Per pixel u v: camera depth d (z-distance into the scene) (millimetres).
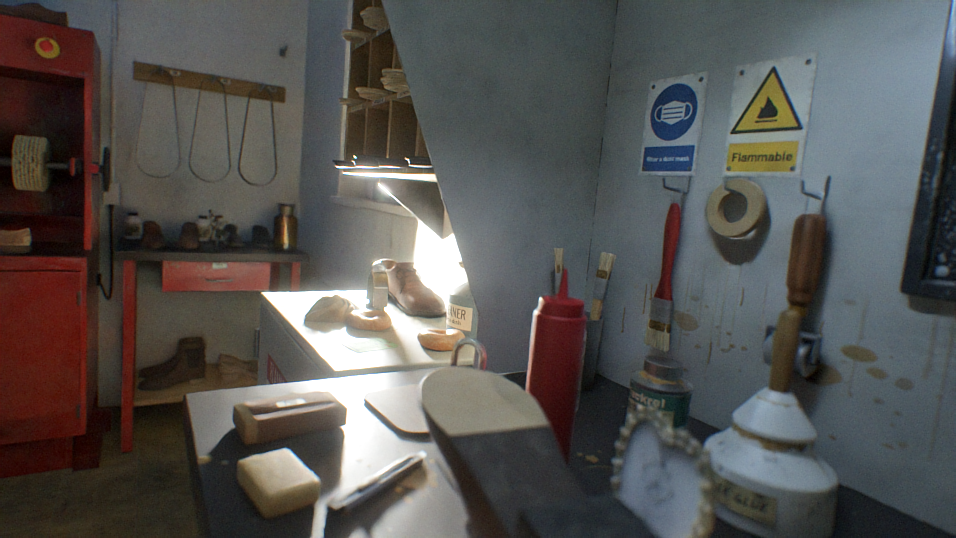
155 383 2401
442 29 719
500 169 797
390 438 599
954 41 492
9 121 2216
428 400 442
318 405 608
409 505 474
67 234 2287
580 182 881
